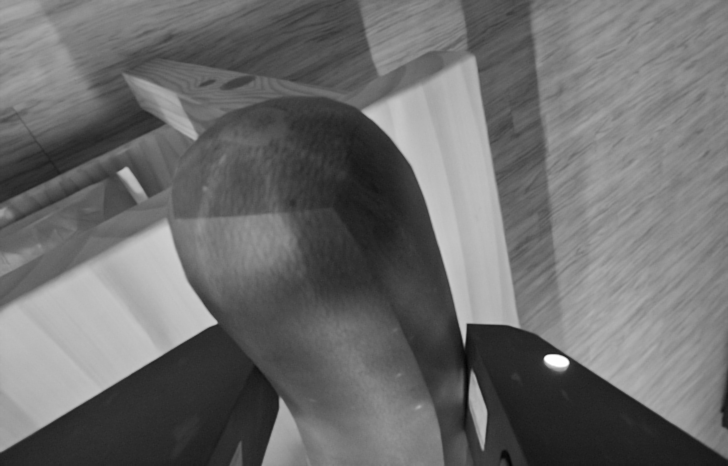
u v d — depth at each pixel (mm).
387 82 284
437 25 1227
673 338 2817
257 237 59
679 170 2178
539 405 84
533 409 83
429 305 78
